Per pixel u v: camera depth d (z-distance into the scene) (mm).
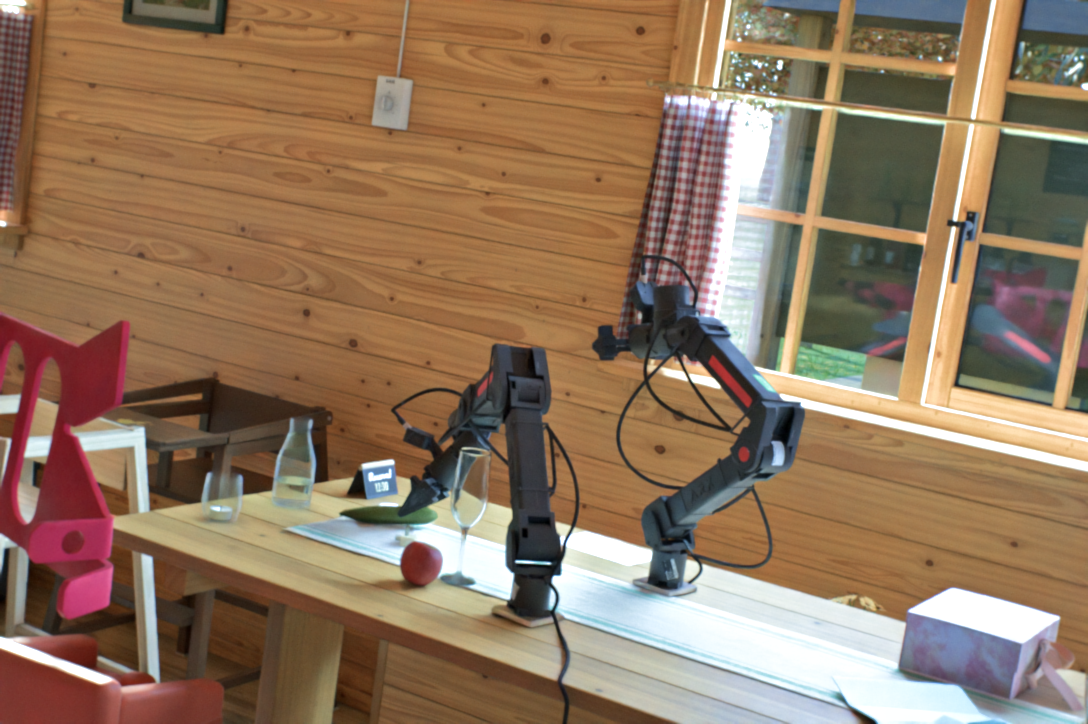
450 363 3973
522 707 3301
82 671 2325
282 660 2965
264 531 2836
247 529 2833
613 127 3708
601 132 3724
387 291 4063
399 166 4026
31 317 4739
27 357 1721
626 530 3738
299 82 4178
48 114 4663
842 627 2757
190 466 4061
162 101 4430
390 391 4072
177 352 4444
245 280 4306
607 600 2711
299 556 2714
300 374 4221
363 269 4099
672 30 3619
